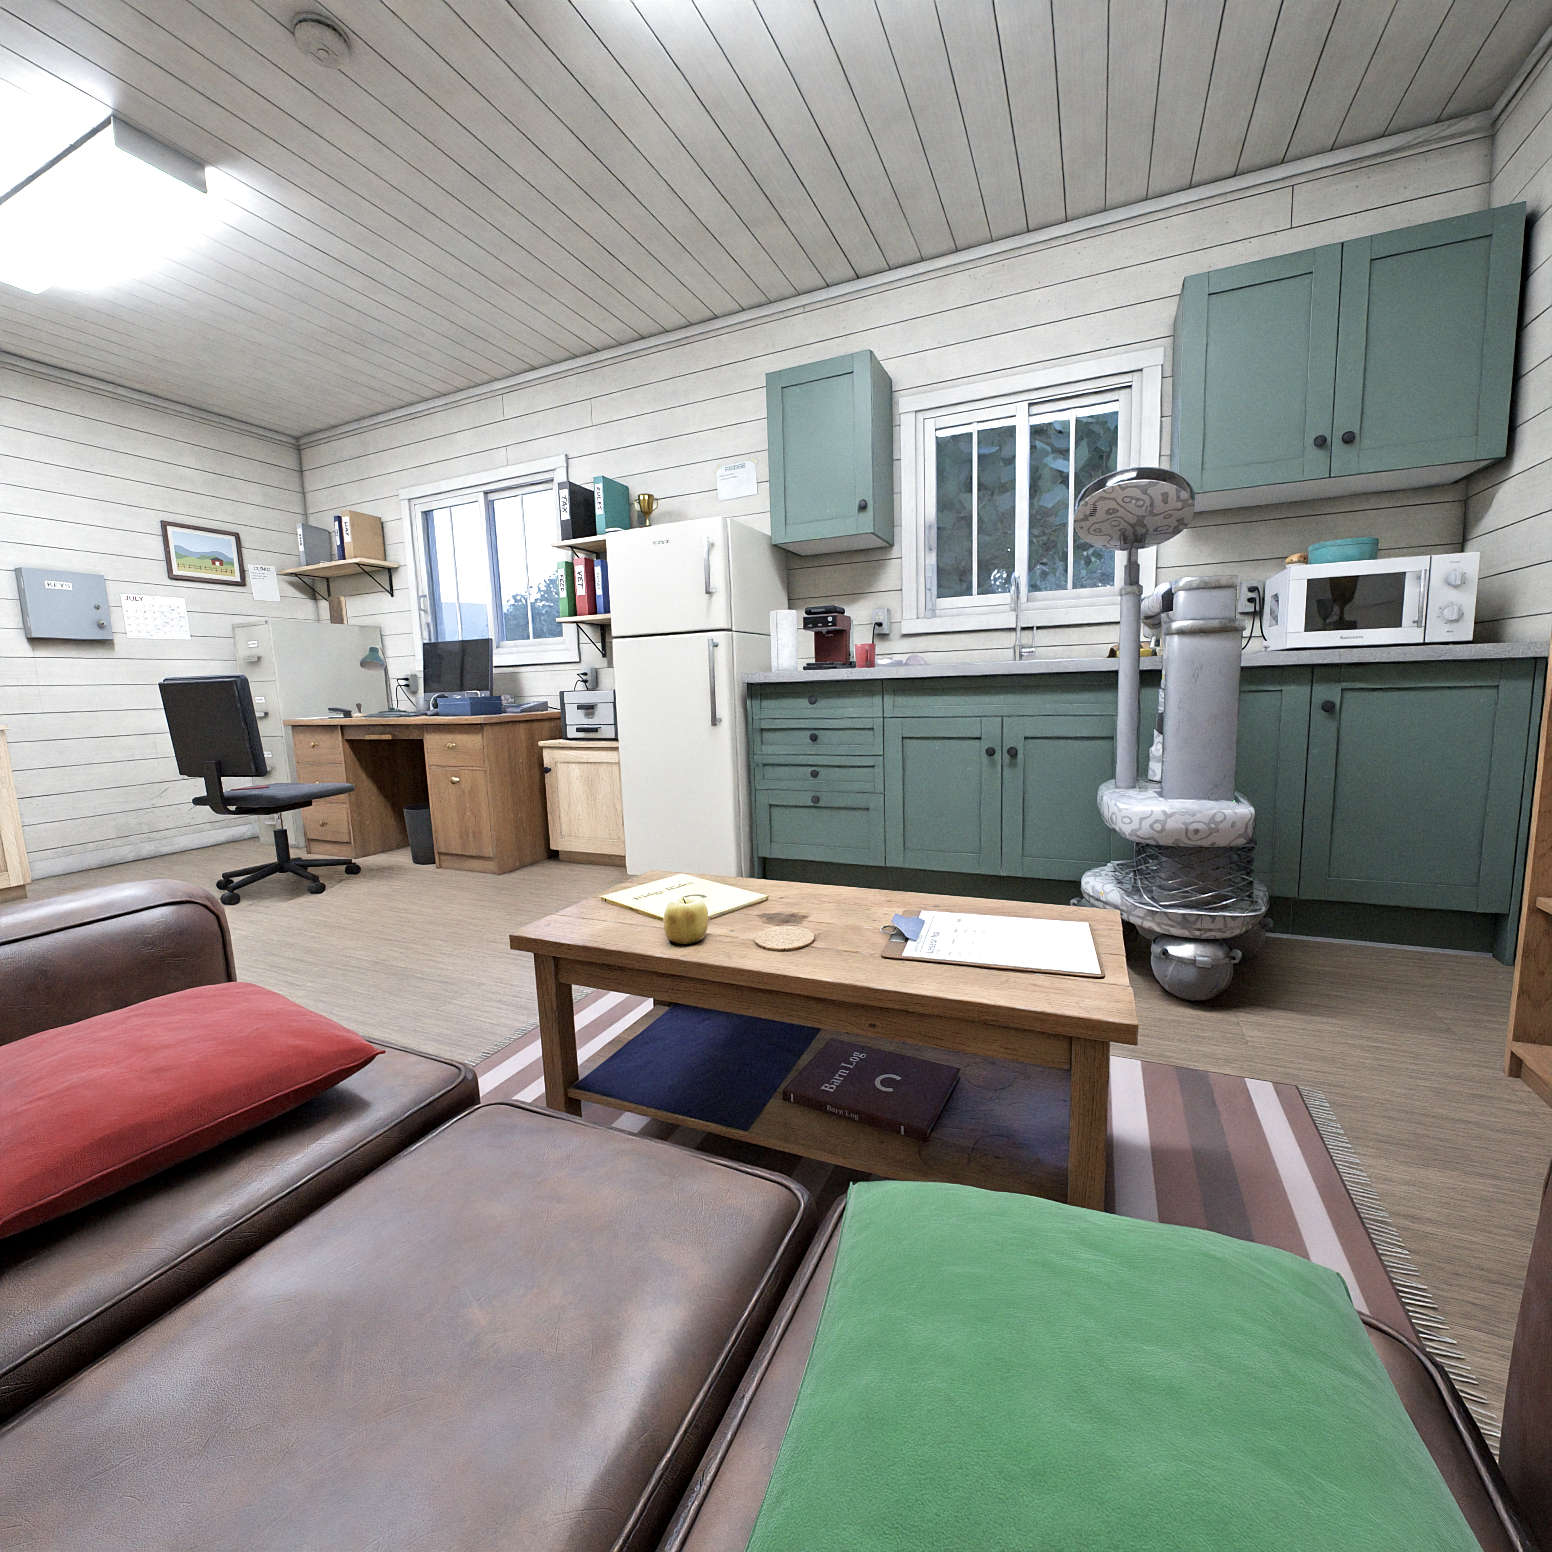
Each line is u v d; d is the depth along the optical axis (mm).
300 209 2438
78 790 3619
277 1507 393
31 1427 437
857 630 3207
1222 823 1653
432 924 2616
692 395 3387
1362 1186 1137
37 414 3435
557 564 3554
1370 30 1867
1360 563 2083
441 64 1893
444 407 4034
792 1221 623
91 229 2371
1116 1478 287
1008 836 2463
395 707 4533
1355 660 1965
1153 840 1714
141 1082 628
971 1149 1064
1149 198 2528
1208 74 2001
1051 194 2495
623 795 3031
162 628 3933
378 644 4459
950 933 1137
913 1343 360
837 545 3043
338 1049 738
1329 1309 387
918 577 3062
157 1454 417
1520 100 2008
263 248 2640
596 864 3444
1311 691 2057
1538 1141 1225
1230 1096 1385
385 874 3382
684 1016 1526
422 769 4079
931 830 2582
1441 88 2061
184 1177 637
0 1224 522
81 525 3602
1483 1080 1413
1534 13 1821
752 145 2225
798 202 2499
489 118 2081
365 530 4235
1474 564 1978
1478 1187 1123
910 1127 1092
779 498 2937
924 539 3032
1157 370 2587
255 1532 380
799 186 2418
